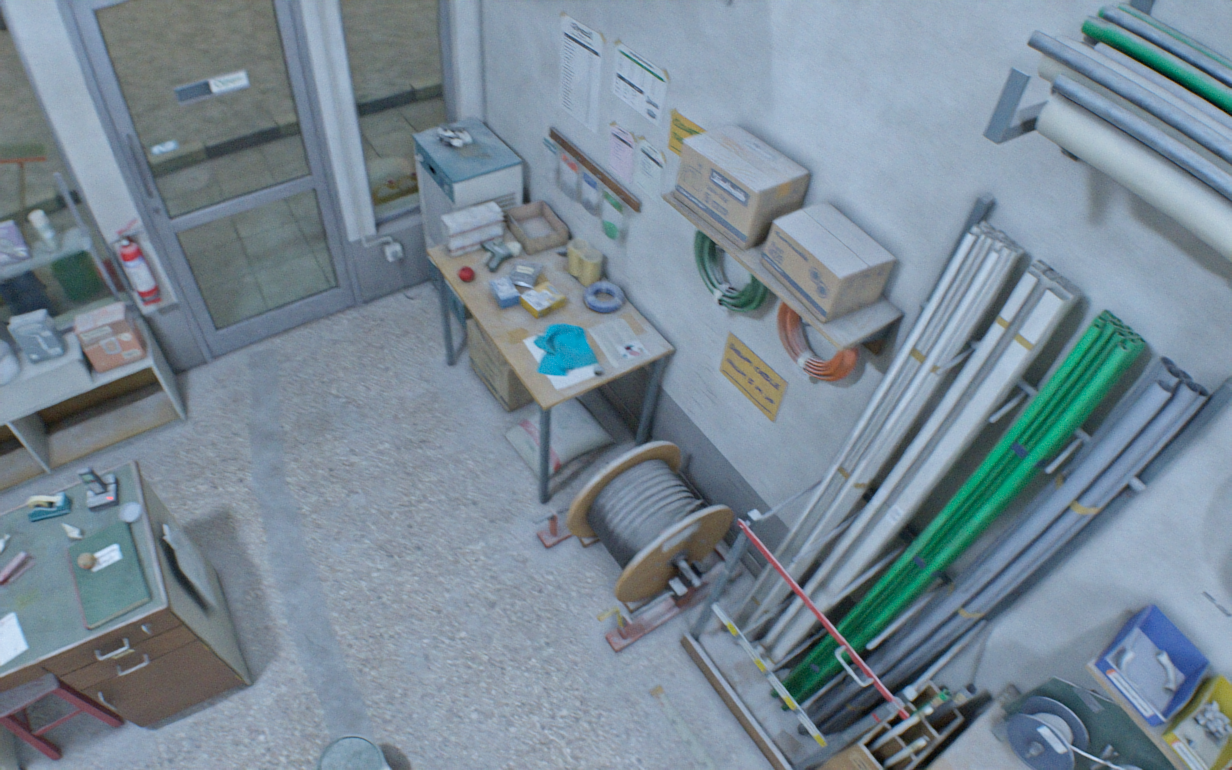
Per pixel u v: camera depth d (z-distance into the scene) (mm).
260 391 3597
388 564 2959
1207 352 1113
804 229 1760
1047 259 1371
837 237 1736
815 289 1724
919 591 1851
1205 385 1134
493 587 2910
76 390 2946
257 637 2689
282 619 2753
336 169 3413
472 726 2503
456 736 2473
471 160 3288
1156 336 1202
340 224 3641
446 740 2461
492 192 3335
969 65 1363
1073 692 1509
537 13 2827
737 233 1925
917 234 1657
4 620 1814
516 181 3371
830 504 2058
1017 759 1671
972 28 1322
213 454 3305
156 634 1992
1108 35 906
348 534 3049
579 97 2797
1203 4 908
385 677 2616
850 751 1912
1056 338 1413
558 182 3240
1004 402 1594
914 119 1540
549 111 3059
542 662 2692
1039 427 1406
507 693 2599
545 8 2758
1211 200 747
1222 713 1178
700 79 2138
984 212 1437
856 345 1885
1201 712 1196
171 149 2906
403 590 2879
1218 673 1222
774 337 2301
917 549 1764
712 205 1969
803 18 1702
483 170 3230
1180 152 759
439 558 2992
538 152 3303
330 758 2194
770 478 2616
